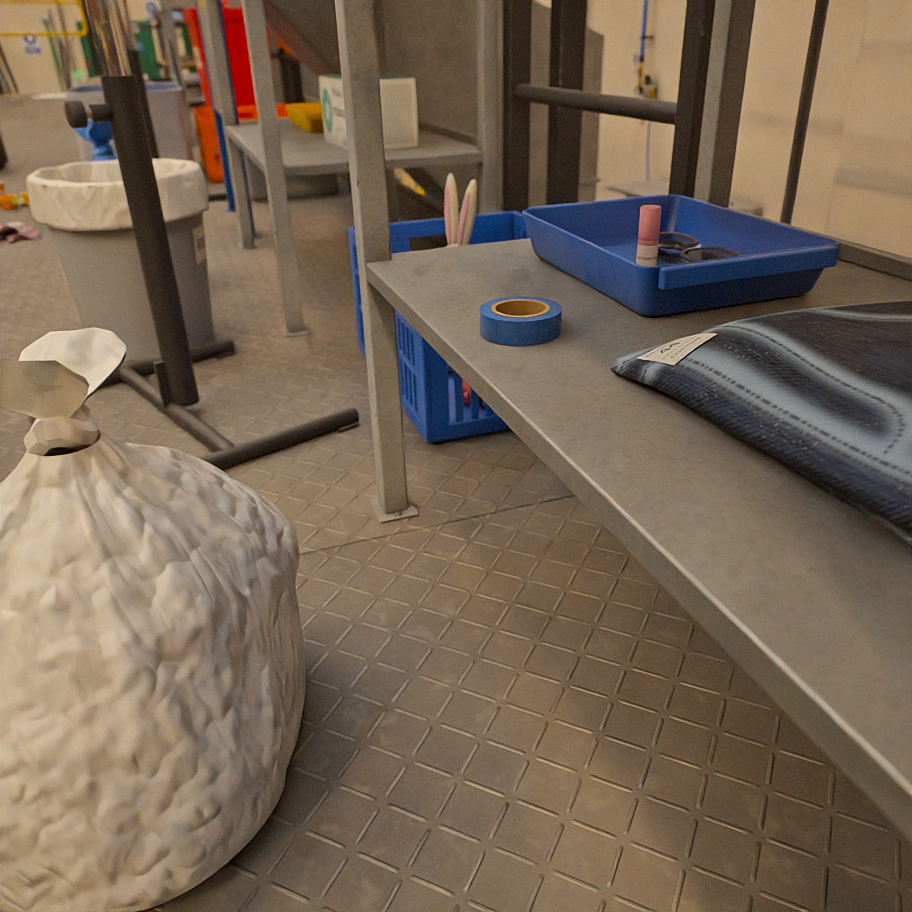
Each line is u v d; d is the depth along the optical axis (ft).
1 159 11.486
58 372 1.509
